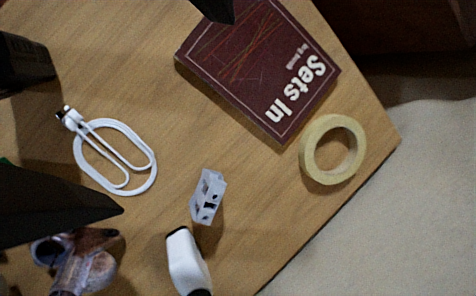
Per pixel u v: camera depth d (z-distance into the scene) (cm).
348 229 43.7
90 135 31.3
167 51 31.2
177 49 30.2
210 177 32.2
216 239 40.2
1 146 28.7
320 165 41.7
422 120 47.1
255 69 33.3
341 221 45.7
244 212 40.3
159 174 35.0
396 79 60.1
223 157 36.9
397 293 32.0
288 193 41.5
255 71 33.3
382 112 42.3
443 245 31.7
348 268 39.2
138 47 30.2
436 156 40.5
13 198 5.4
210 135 35.5
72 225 6.6
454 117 42.4
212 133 35.5
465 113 41.3
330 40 36.4
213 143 35.9
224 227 40.0
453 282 28.3
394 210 40.0
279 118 36.0
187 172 36.0
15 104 28.0
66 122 29.4
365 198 45.3
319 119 38.7
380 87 62.5
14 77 18.9
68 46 28.0
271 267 44.8
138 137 32.7
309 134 37.9
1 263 32.2
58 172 31.4
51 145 30.4
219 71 32.1
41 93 28.5
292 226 43.6
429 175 39.4
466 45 39.1
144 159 34.0
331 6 57.4
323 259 43.2
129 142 32.9
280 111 35.8
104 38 28.9
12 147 29.1
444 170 38.1
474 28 38.3
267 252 43.6
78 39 28.1
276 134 36.6
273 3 31.6
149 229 36.8
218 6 8.0
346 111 40.3
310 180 42.0
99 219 7.4
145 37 30.1
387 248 36.9
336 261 41.4
